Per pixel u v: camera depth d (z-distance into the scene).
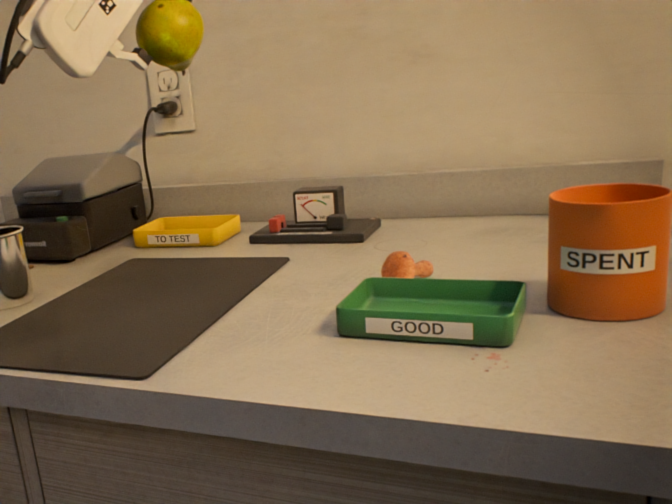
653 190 0.556
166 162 1.152
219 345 0.603
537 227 0.835
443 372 0.495
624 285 0.530
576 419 0.412
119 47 0.711
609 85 0.835
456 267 0.726
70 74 0.709
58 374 0.588
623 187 0.575
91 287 0.829
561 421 0.412
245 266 0.828
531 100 0.878
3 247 0.780
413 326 0.548
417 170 0.968
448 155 0.943
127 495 0.612
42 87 1.225
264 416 0.490
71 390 0.572
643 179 0.828
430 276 0.709
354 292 0.618
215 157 1.107
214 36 1.049
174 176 1.152
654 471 0.380
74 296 0.801
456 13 0.889
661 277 0.533
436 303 0.619
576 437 0.394
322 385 0.501
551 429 0.406
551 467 0.406
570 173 0.862
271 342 0.594
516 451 0.413
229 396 0.504
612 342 0.506
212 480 0.561
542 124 0.880
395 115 0.960
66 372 0.584
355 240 0.874
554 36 0.847
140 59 0.727
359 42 0.954
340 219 0.894
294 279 0.762
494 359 0.505
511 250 0.758
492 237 0.819
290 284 0.746
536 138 0.888
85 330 0.679
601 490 0.421
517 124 0.893
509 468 0.418
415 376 0.495
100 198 1.018
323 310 0.653
